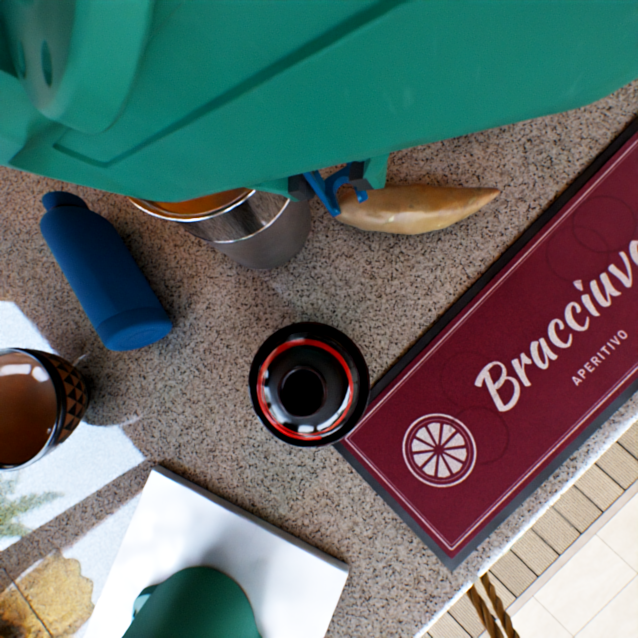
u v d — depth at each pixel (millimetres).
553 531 1066
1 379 273
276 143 66
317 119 55
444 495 255
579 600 1041
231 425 286
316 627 254
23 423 279
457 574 253
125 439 299
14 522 308
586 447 248
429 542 255
